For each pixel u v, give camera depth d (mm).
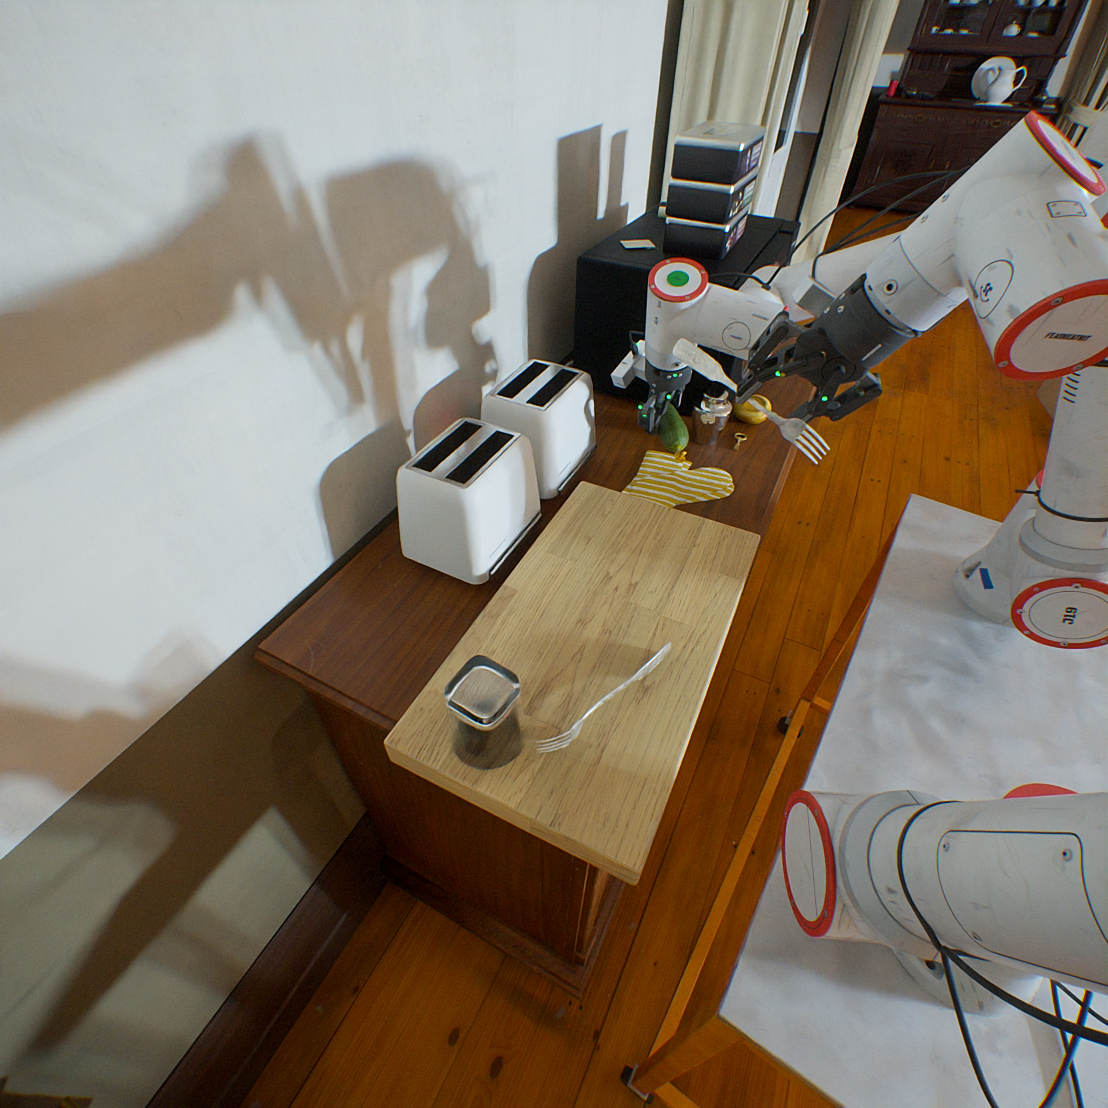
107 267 501
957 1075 523
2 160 422
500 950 1285
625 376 974
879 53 3484
